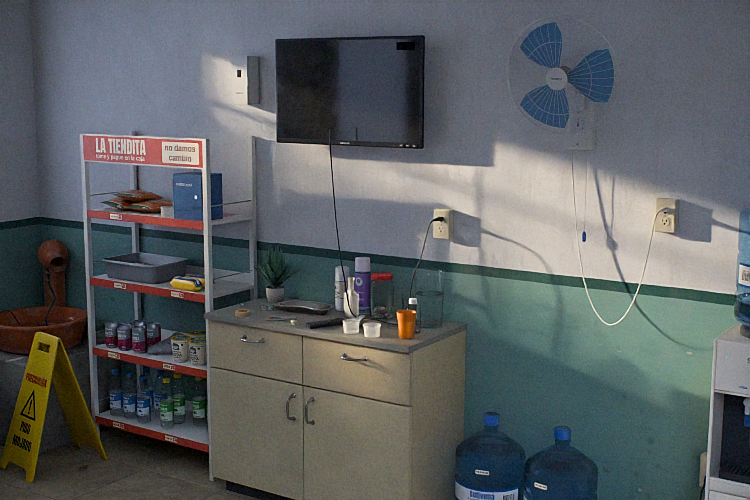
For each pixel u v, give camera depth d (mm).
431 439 4005
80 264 5387
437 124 4112
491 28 3928
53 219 5456
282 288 4529
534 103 3618
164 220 4549
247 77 4502
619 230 3757
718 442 3383
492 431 4161
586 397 3915
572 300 3894
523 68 3878
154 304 5124
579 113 3619
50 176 5423
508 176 3972
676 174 3615
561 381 3963
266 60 4539
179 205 4523
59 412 5002
